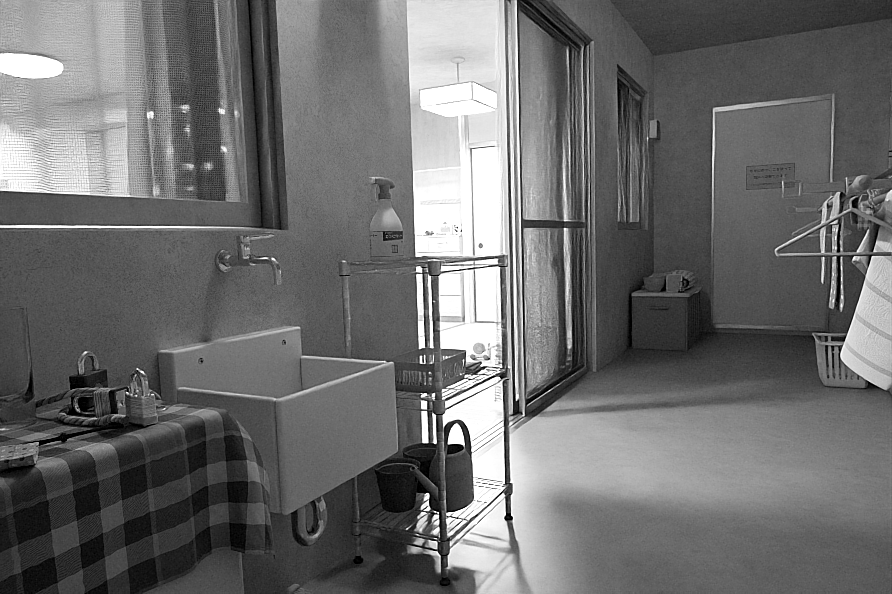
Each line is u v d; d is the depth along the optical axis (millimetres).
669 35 5021
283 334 1492
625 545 1799
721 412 3094
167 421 872
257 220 1557
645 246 5426
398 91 1989
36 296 1045
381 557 1775
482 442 2733
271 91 1540
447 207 7176
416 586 1620
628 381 3810
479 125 6424
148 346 1230
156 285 1243
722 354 4556
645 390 3577
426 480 1685
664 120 5593
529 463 2478
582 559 1729
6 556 660
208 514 895
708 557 1718
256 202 1553
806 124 5096
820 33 4994
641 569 1667
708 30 4927
